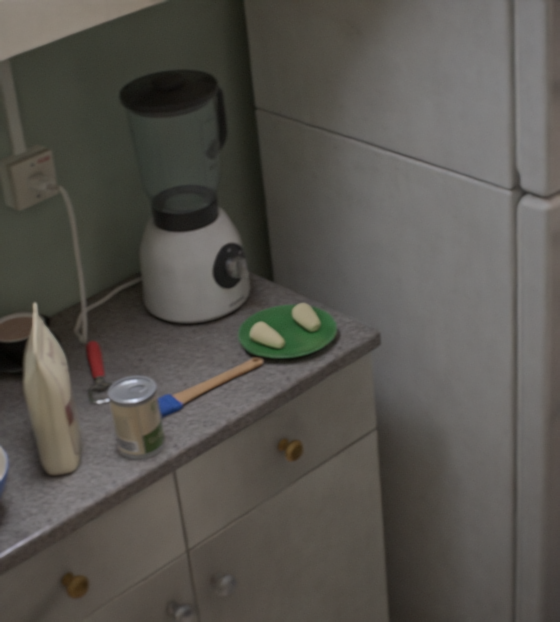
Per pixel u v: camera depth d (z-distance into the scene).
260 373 1.970
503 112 1.838
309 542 2.124
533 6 1.721
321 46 2.059
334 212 2.203
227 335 2.071
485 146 1.890
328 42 2.043
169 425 1.878
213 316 2.095
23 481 1.795
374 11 1.942
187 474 1.879
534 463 2.089
